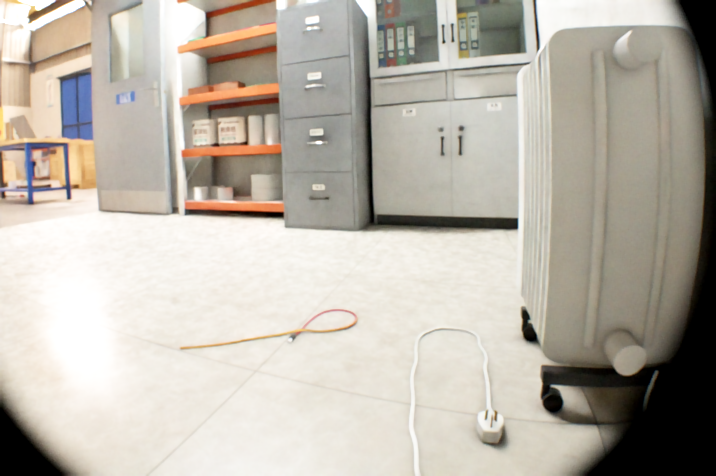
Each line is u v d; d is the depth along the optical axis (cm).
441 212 192.5
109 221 249.0
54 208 335.1
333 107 190.5
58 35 1306.5
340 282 114.2
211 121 260.4
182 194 266.1
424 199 195.4
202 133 262.4
